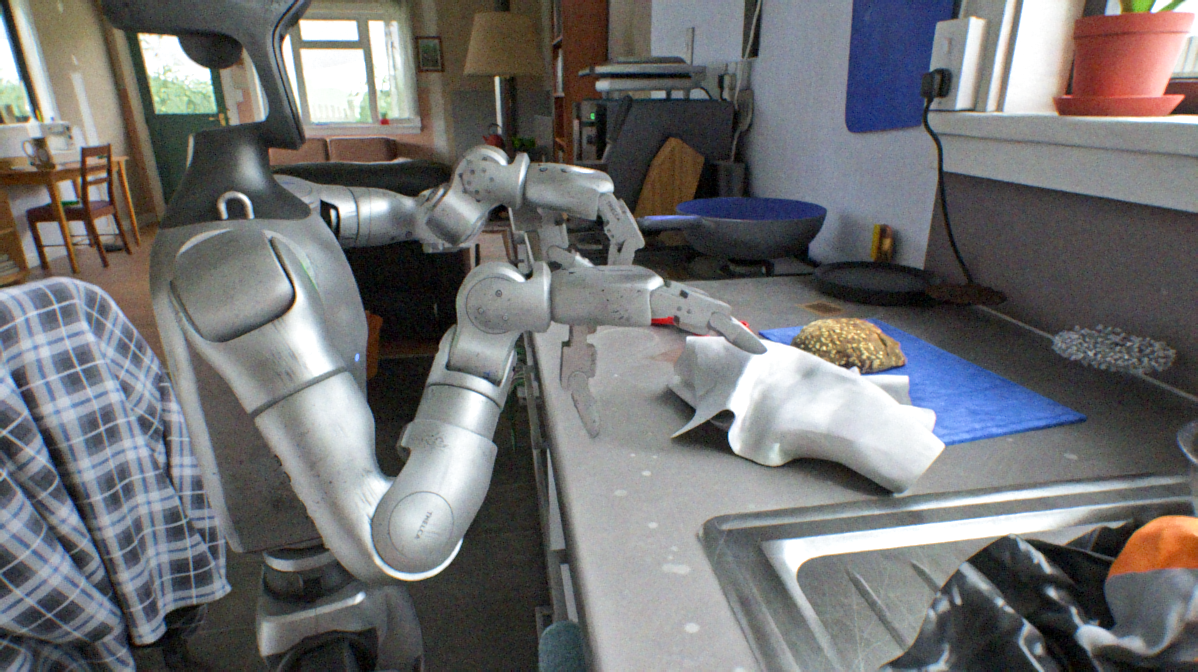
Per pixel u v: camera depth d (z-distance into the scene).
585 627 0.394
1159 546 0.340
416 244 3.277
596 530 0.471
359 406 0.446
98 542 1.203
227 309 0.420
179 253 0.471
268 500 0.552
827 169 1.381
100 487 1.183
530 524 2.053
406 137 7.196
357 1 6.703
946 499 0.496
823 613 0.400
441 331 3.515
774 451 0.540
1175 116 0.726
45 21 5.590
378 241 0.757
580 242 1.511
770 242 1.180
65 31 5.847
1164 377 0.691
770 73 1.629
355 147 6.775
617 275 0.501
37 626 1.114
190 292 0.417
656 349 0.802
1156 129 0.644
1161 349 0.671
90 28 6.219
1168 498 0.498
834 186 1.357
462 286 0.498
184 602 1.363
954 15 0.983
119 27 0.479
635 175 1.779
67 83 5.826
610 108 1.712
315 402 0.425
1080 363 0.751
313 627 0.633
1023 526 0.474
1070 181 0.755
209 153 0.518
